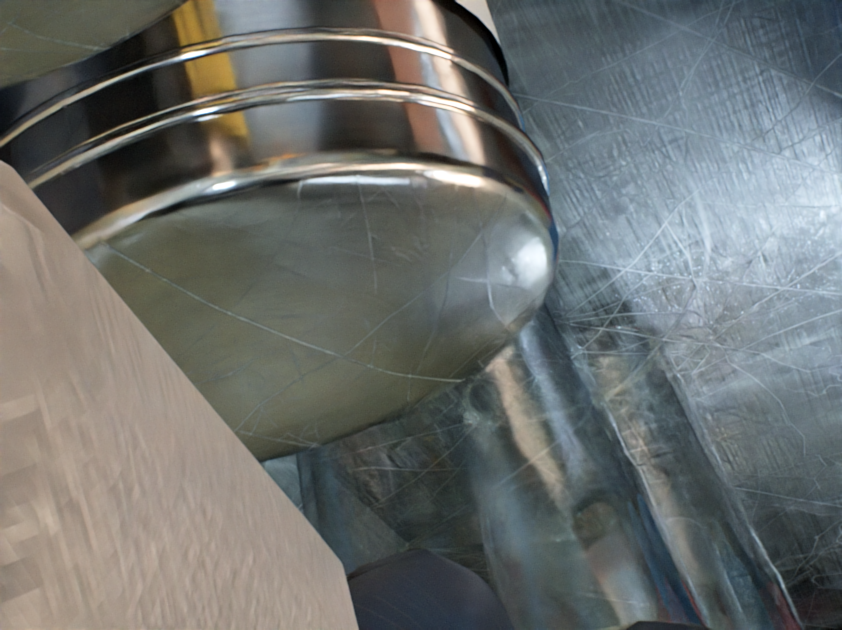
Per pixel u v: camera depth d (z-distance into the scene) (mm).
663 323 449
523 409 470
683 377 478
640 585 606
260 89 214
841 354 492
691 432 510
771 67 367
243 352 233
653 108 369
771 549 610
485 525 528
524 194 227
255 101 212
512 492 513
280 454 266
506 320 249
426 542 527
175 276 217
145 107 214
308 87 214
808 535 608
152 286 218
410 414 456
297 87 213
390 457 473
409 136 217
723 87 369
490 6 328
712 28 350
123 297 218
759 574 628
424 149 217
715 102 373
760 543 602
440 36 229
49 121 217
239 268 219
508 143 229
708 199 405
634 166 385
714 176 397
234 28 217
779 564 625
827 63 371
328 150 212
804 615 683
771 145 392
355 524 494
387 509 501
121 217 210
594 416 484
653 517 557
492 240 230
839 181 413
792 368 492
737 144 388
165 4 178
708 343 465
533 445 490
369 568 162
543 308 427
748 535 592
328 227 217
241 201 210
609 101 363
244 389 242
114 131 212
